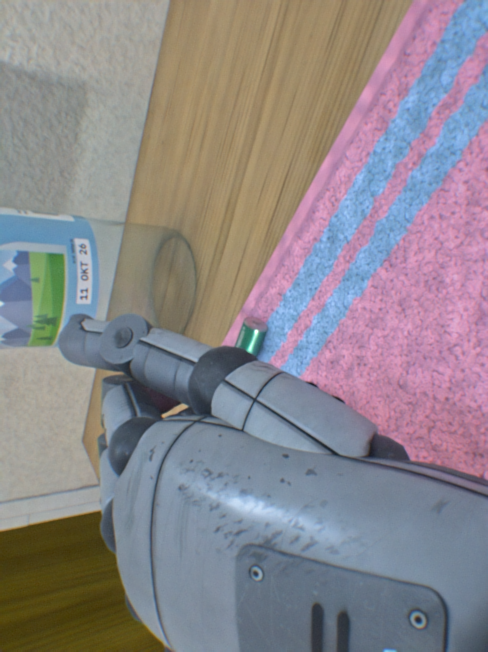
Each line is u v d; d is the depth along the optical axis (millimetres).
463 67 195
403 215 219
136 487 121
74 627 1371
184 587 114
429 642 87
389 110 225
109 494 143
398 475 101
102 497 148
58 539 1578
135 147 457
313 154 271
